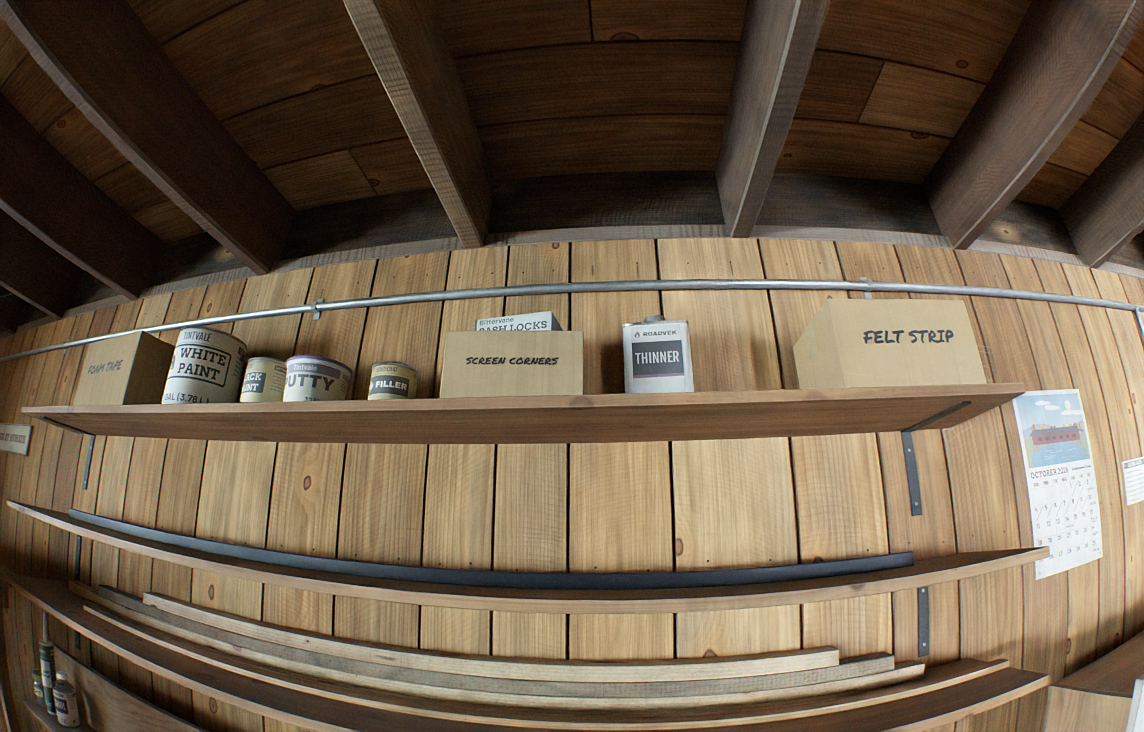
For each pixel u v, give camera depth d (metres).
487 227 1.093
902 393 0.625
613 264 1.011
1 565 0.762
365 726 0.560
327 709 0.599
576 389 0.717
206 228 0.899
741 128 0.830
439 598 0.596
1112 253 0.814
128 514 0.929
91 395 0.799
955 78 0.715
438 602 0.594
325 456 0.931
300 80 0.798
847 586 0.550
